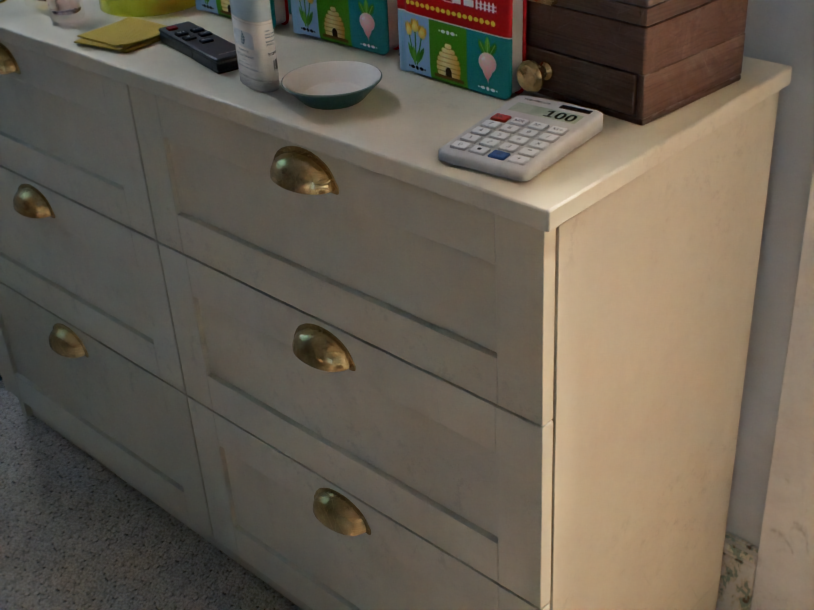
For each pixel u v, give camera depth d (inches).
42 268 71.04
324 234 48.54
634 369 47.45
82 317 69.12
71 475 79.66
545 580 47.78
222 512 66.69
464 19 46.26
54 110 61.11
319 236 48.86
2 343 80.73
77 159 61.61
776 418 57.69
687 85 44.55
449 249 43.28
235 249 53.50
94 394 73.64
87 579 70.73
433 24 47.66
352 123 45.39
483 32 45.81
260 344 56.16
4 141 66.44
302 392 55.26
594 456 47.30
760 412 58.25
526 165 39.78
